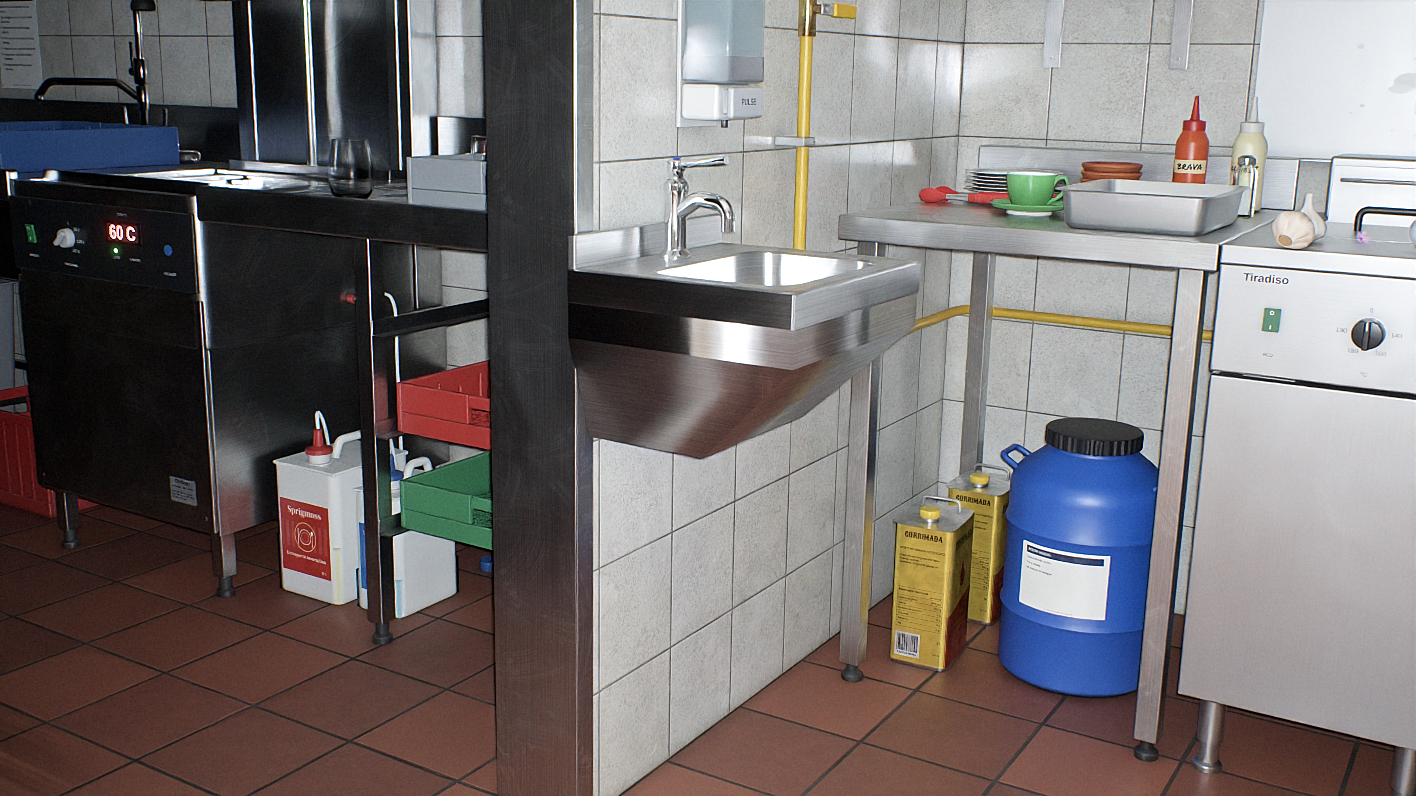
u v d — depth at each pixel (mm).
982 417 3040
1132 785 2265
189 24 3755
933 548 2638
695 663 2361
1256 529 2148
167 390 2916
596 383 1932
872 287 1906
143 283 2883
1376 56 2598
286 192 2639
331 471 2905
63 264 3020
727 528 2394
